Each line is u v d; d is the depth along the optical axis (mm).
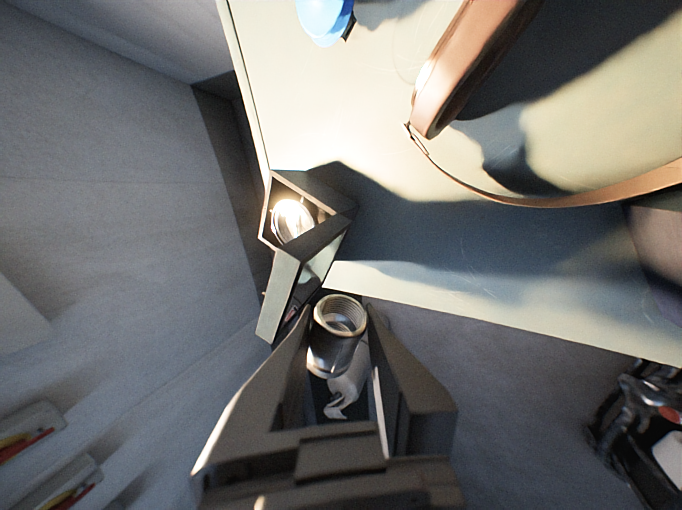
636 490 1015
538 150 183
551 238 199
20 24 921
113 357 1133
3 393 945
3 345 836
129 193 1105
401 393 89
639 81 158
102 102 1040
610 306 201
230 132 1500
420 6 186
